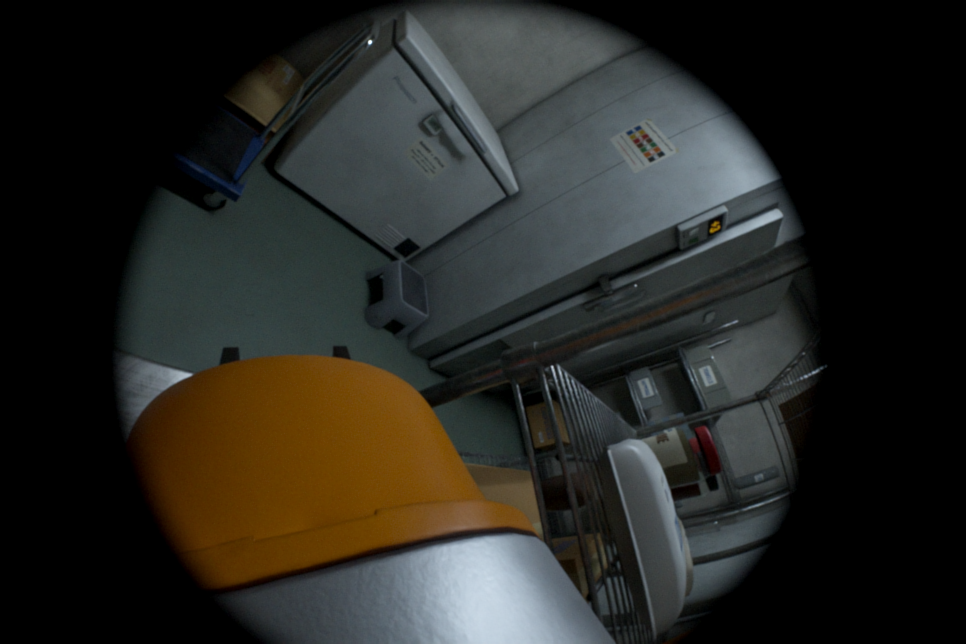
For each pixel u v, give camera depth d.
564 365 2.160
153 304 0.789
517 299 1.473
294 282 1.279
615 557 0.277
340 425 0.051
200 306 0.917
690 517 2.010
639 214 1.243
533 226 1.541
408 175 1.463
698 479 0.501
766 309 1.973
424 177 1.485
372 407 0.059
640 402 2.202
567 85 1.729
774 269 0.197
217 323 0.951
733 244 1.191
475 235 1.757
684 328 2.054
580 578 0.639
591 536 0.862
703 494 2.010
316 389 0.057
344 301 1.493
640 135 1.344
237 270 1.070
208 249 0.993
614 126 1.443
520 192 1.663
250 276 1.109
